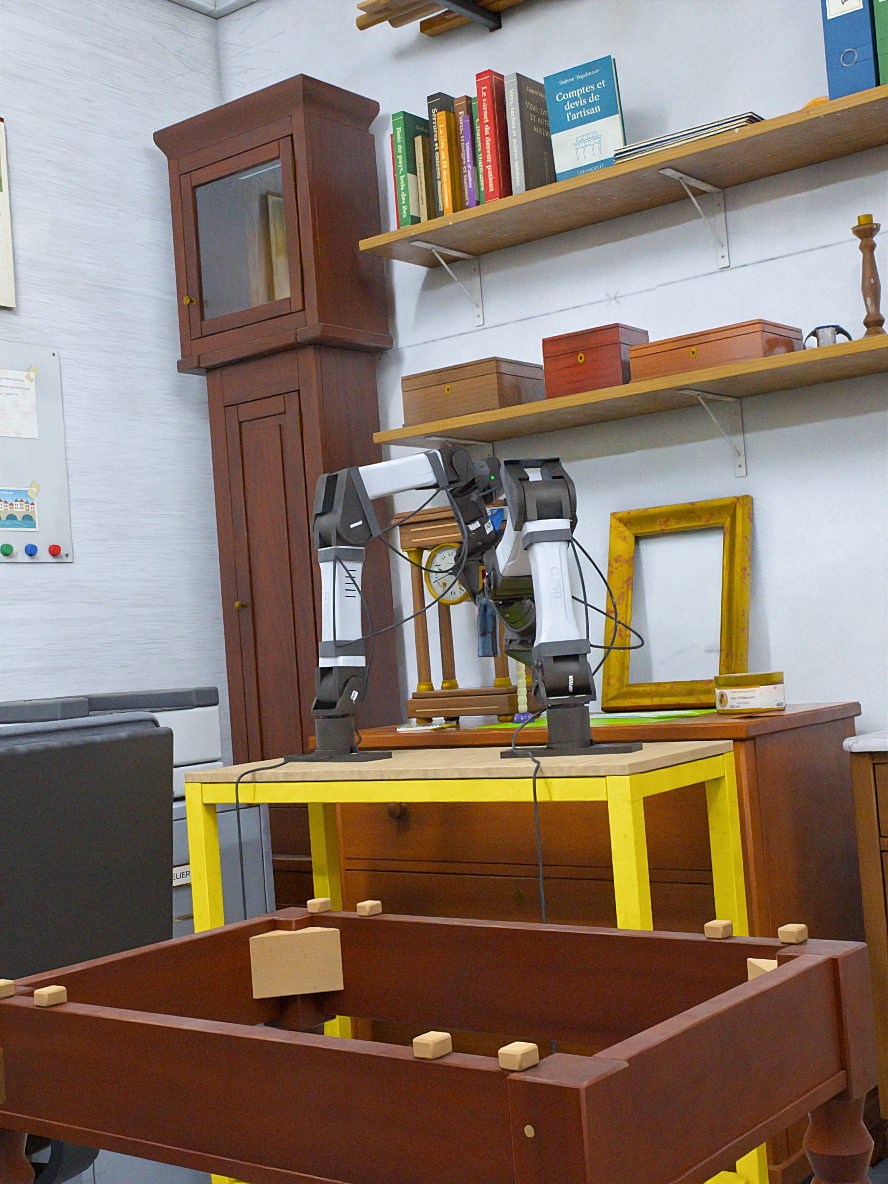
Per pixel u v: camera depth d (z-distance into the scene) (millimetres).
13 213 3193
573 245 3099
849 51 2489
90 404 3313
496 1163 876
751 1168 2194
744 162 2732
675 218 2954
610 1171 847
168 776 1837
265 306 3247
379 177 3412
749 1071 996
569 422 3027
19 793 1601
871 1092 2618
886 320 2698
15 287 3182
